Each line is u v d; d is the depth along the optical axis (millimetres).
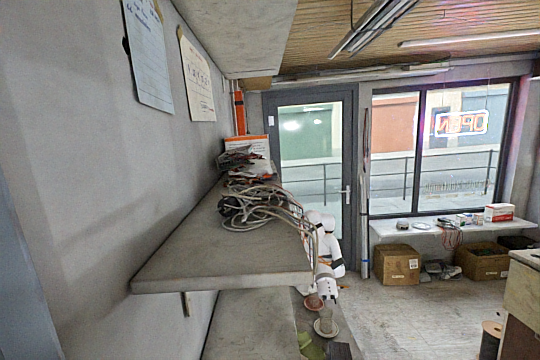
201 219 435
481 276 2491
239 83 1662
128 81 296
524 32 1647
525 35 1779
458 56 2258
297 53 1747
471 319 2049
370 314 2194
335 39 1523
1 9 153
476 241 2731
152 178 340
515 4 1234
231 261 284
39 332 128
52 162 181
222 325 562
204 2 478
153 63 364
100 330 218
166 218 376
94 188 224
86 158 216
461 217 2425
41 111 175
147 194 322
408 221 2678
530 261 1295
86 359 200
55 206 181
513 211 2468
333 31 1390
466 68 2319
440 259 2792
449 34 1606
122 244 260
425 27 1445
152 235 327
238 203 417
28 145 164
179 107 475
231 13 531
